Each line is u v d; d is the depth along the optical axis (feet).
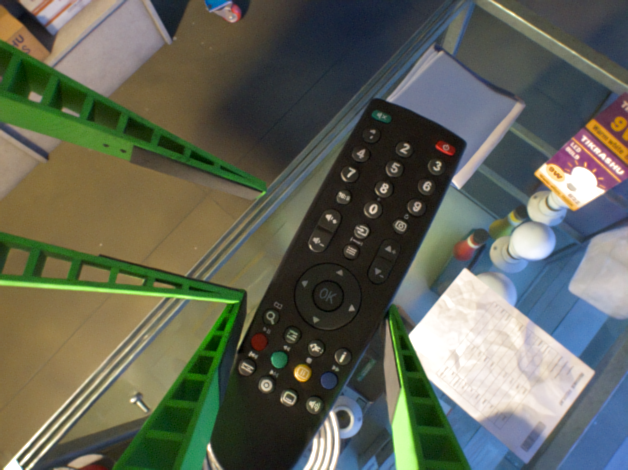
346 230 0.677
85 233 5.058
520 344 1.623
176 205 5.058
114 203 5.125
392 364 0.576
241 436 0.609
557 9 5.331
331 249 0.670
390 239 0.672
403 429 0.493
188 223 4.992
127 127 0.574
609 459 4.079
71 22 4.614
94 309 4.824
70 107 0.575
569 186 1.653
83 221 5.098
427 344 1.649
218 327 0.598
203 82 5.443
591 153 1.452
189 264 4.871
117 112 0.542
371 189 0.692
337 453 1.562
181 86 5.453
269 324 0.643
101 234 5.040
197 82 5.449
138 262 4.922
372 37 5.422
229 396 0.622
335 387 0.627
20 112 0.512
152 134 0.568
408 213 0.685
